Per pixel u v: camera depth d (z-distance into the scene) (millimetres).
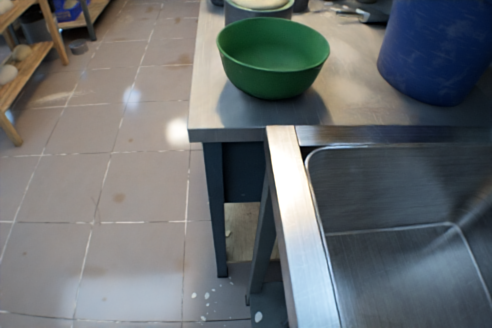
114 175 1394
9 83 1550
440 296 481
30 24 1785
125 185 1360
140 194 1332
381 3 922
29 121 1623
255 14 585
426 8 438
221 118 494
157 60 2073
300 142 382
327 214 509
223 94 537
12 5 1504
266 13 583
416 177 447
